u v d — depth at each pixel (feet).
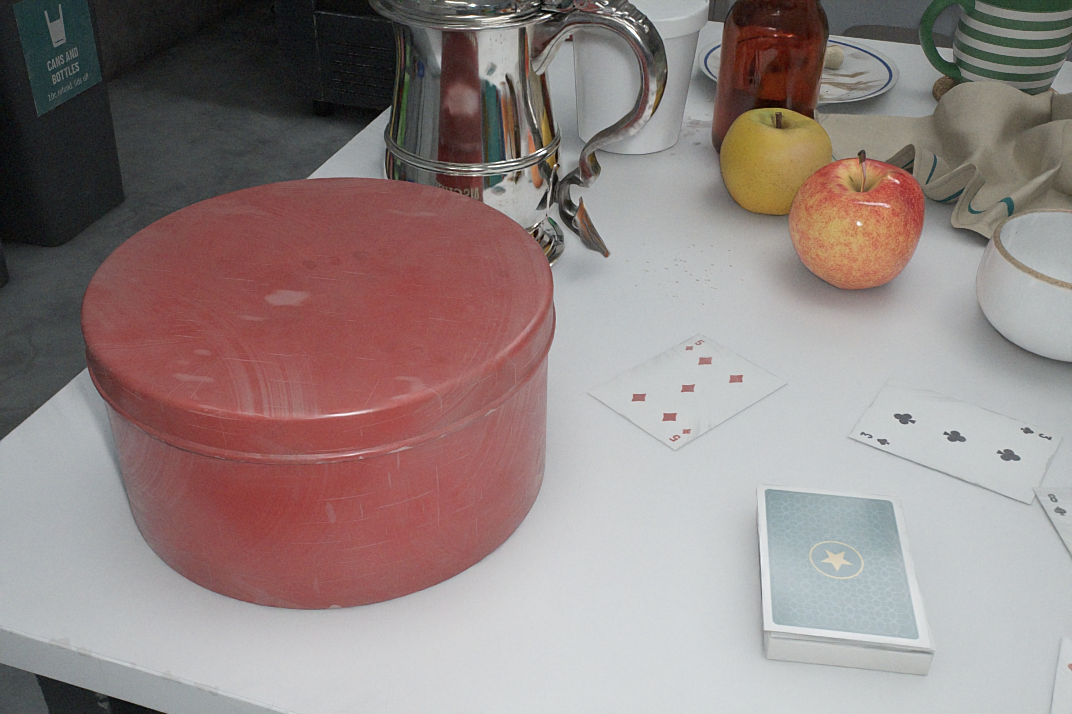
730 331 2.140
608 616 1.555
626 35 1.995
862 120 2.845
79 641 1.509
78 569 1.615
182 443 1.407
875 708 1.438
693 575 1.620
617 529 1.695
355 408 1.369
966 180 2.513
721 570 1.629
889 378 2.023
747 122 2.444
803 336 2.130
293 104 9.180
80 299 6.725
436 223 1.748
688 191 2.619
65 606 1.559
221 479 1.433
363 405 1.373
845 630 1.471
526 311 1.549
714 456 1.838
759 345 2.103
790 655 1.487
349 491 1.437
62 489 1.753
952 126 2.667
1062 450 1.864
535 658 1.494
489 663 1.486
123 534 1.674
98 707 1.823
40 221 7.108
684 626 1.542
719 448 1.855
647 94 2.044
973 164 2.447
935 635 1.537
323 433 1.372
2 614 1.546
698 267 2.335
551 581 1.607
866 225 2.113
